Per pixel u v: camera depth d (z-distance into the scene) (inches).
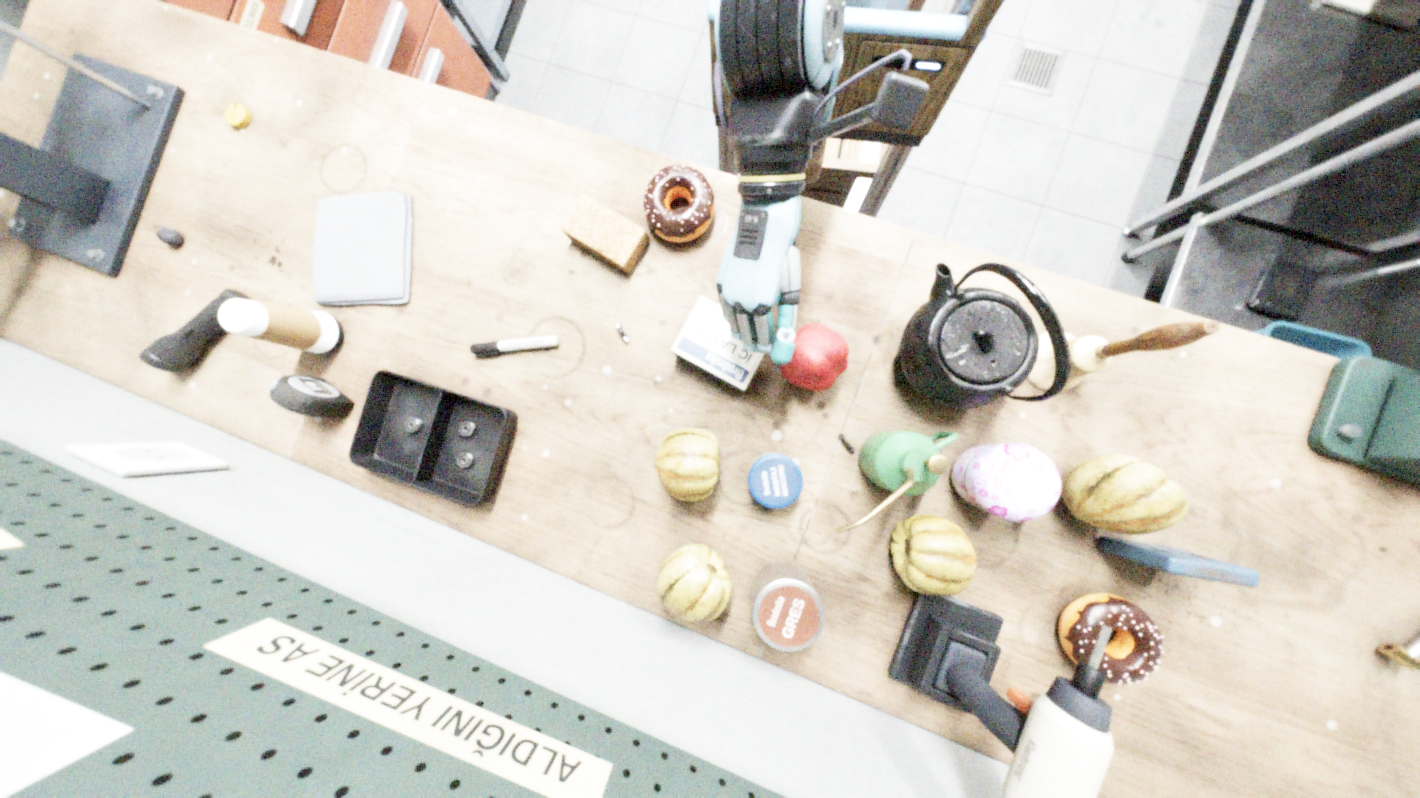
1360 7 41.33
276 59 22.69
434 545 18.88
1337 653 17.04
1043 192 51.58
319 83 22.39
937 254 19.05
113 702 7.89
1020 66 52.30
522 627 15.51
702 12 56.51
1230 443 17.66
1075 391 18.31
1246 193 42.24
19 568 9.83
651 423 20.06
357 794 7.85
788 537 19.27
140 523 12.62
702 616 16.21
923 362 16.18
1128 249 50.44
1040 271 18.61
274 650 10.10
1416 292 38.99
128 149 22.83
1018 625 18.22
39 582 9.67
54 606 9.25
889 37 23.49
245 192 22.60
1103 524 16.03
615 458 20.17
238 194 22.64
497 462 19.80
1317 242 42.25
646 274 20.33
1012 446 15.85
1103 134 51.14
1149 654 16.25
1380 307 40.02
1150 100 50.76
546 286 20.79
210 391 22.41
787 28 8.80
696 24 56.53
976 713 14.52
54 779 6.59
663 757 11.15
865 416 19.12
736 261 12.97
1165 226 50.14
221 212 22.70
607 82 57.46
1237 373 17.72
